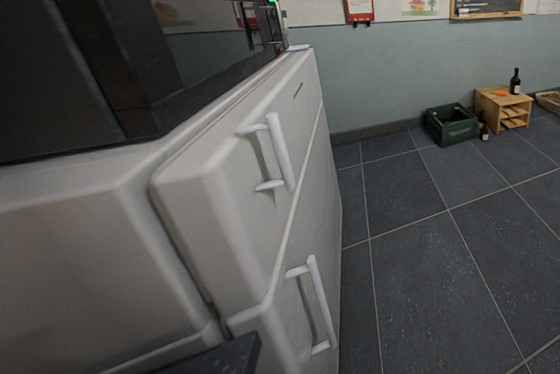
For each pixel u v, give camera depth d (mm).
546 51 1748
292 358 265
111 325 173
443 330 556
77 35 157
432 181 1028
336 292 563
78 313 163
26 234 139
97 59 164
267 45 457
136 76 175
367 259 718
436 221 837
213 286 194
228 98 292
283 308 255
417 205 907
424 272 678
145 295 176
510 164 1120
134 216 158
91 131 175
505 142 1299
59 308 158
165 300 183
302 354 294
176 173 162
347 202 932
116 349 180
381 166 1136
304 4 1076
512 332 549
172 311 188
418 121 1492
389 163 1156
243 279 203
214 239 182
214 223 178
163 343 193
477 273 671
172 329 192
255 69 387
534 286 636
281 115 328
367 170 1112
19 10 145
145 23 188
